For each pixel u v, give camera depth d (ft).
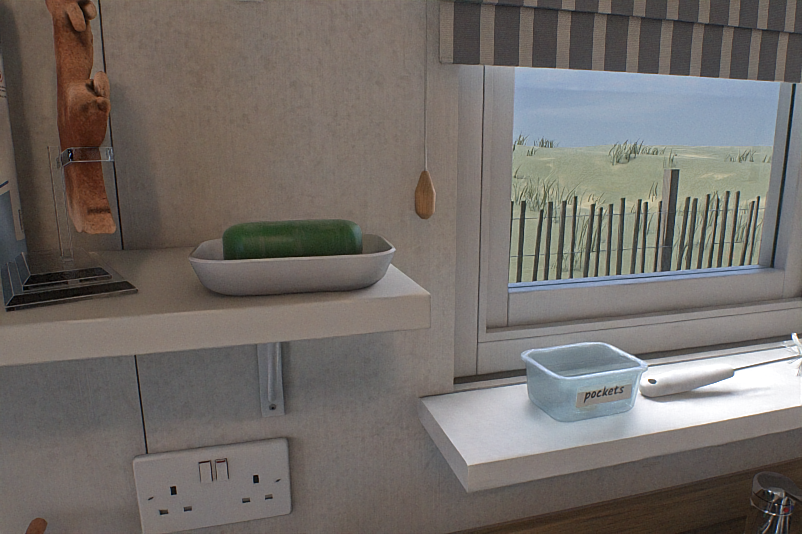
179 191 1.592
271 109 1.613
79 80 1.053
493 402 1.875
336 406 1.862
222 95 1.570
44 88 1.446
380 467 1.955
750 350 2.325
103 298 1.056
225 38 1.541
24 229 1.502
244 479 1.795
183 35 1.511
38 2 1.401
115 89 1.493
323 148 1.676
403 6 1.652
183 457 1.725
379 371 1.877
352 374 1.853
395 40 1.667
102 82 1.015
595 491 2.249
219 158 1.603
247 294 1.058
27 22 1.403
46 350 0.915
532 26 1.705
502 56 1.699
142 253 1.523
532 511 2.181
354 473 1.932
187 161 1.581
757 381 2.011
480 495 2.096
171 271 1.293
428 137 1.756
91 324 0.926
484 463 1.522
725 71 1.927
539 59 1.733
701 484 2.381
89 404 1.645
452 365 1.948
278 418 1.815
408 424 1.949
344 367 1.840
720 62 1.914
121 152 1.529
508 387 1.992
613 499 2.281
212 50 1.538
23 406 1.594
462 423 1.732
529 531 2.121
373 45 1.653
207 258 1.186
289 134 1.641
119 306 1.001
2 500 1.631
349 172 1.712
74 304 1.015
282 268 1.036
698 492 2.333
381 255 1.076
